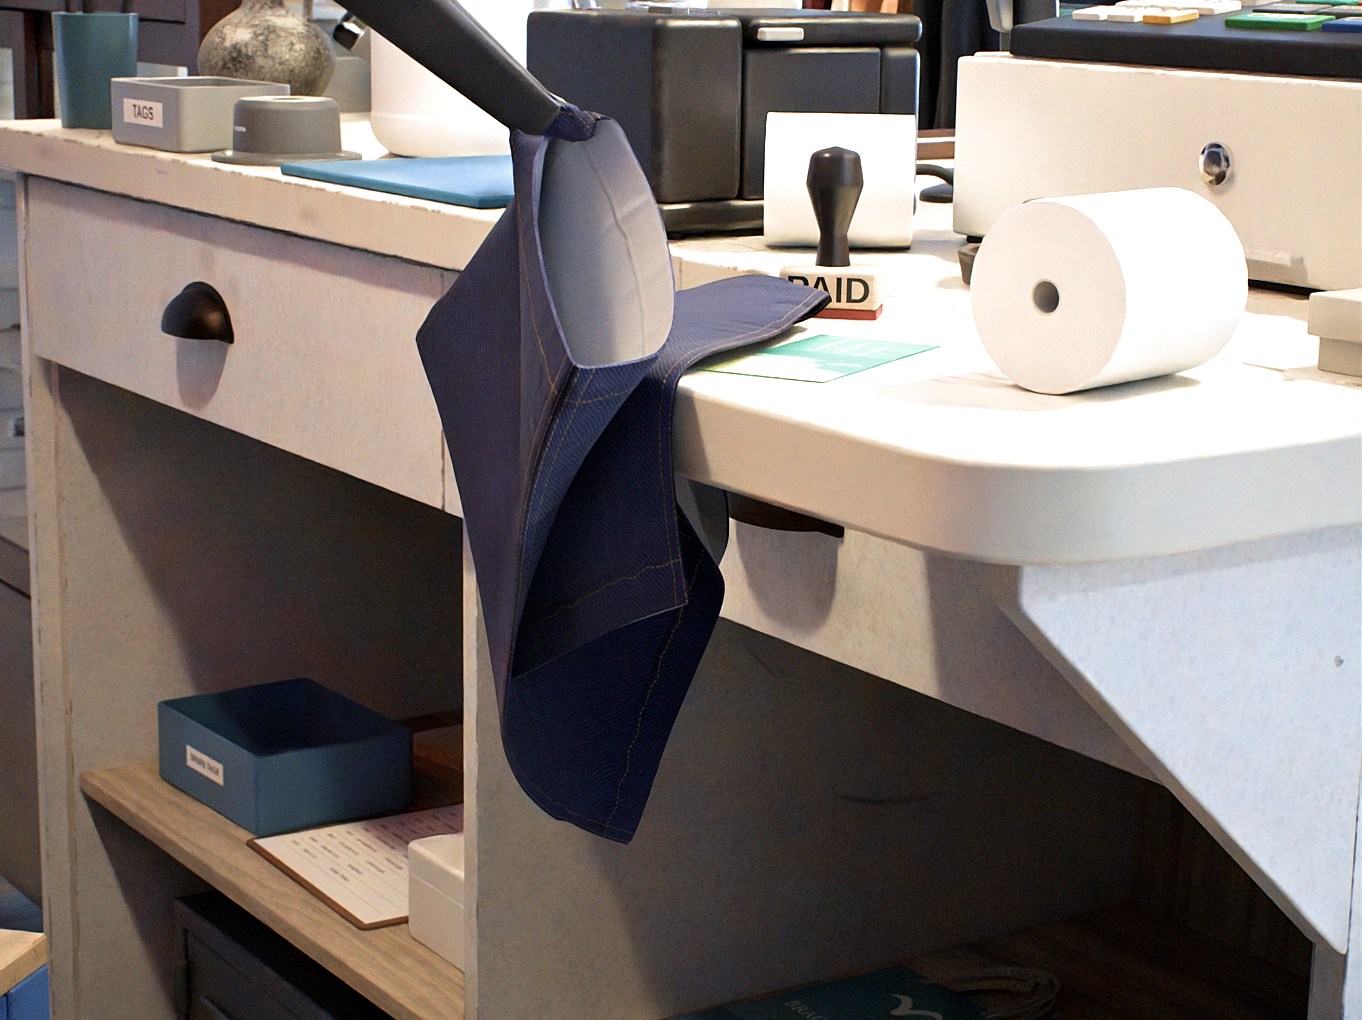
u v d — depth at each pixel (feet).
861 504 2.950
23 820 9.813
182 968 7.582
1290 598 3.301
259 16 7.222
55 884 7.786
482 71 3.362
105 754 7.734
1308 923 3.445
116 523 7.621
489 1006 5.735
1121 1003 6.132
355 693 8.168
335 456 5.874
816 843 6.173
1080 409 3.103
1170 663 3.202
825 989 6.052
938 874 6.409
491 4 6.259
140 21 8.288
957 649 4.106
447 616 8.304
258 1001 7.210
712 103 4.753
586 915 5.836
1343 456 3.007
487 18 6.263
